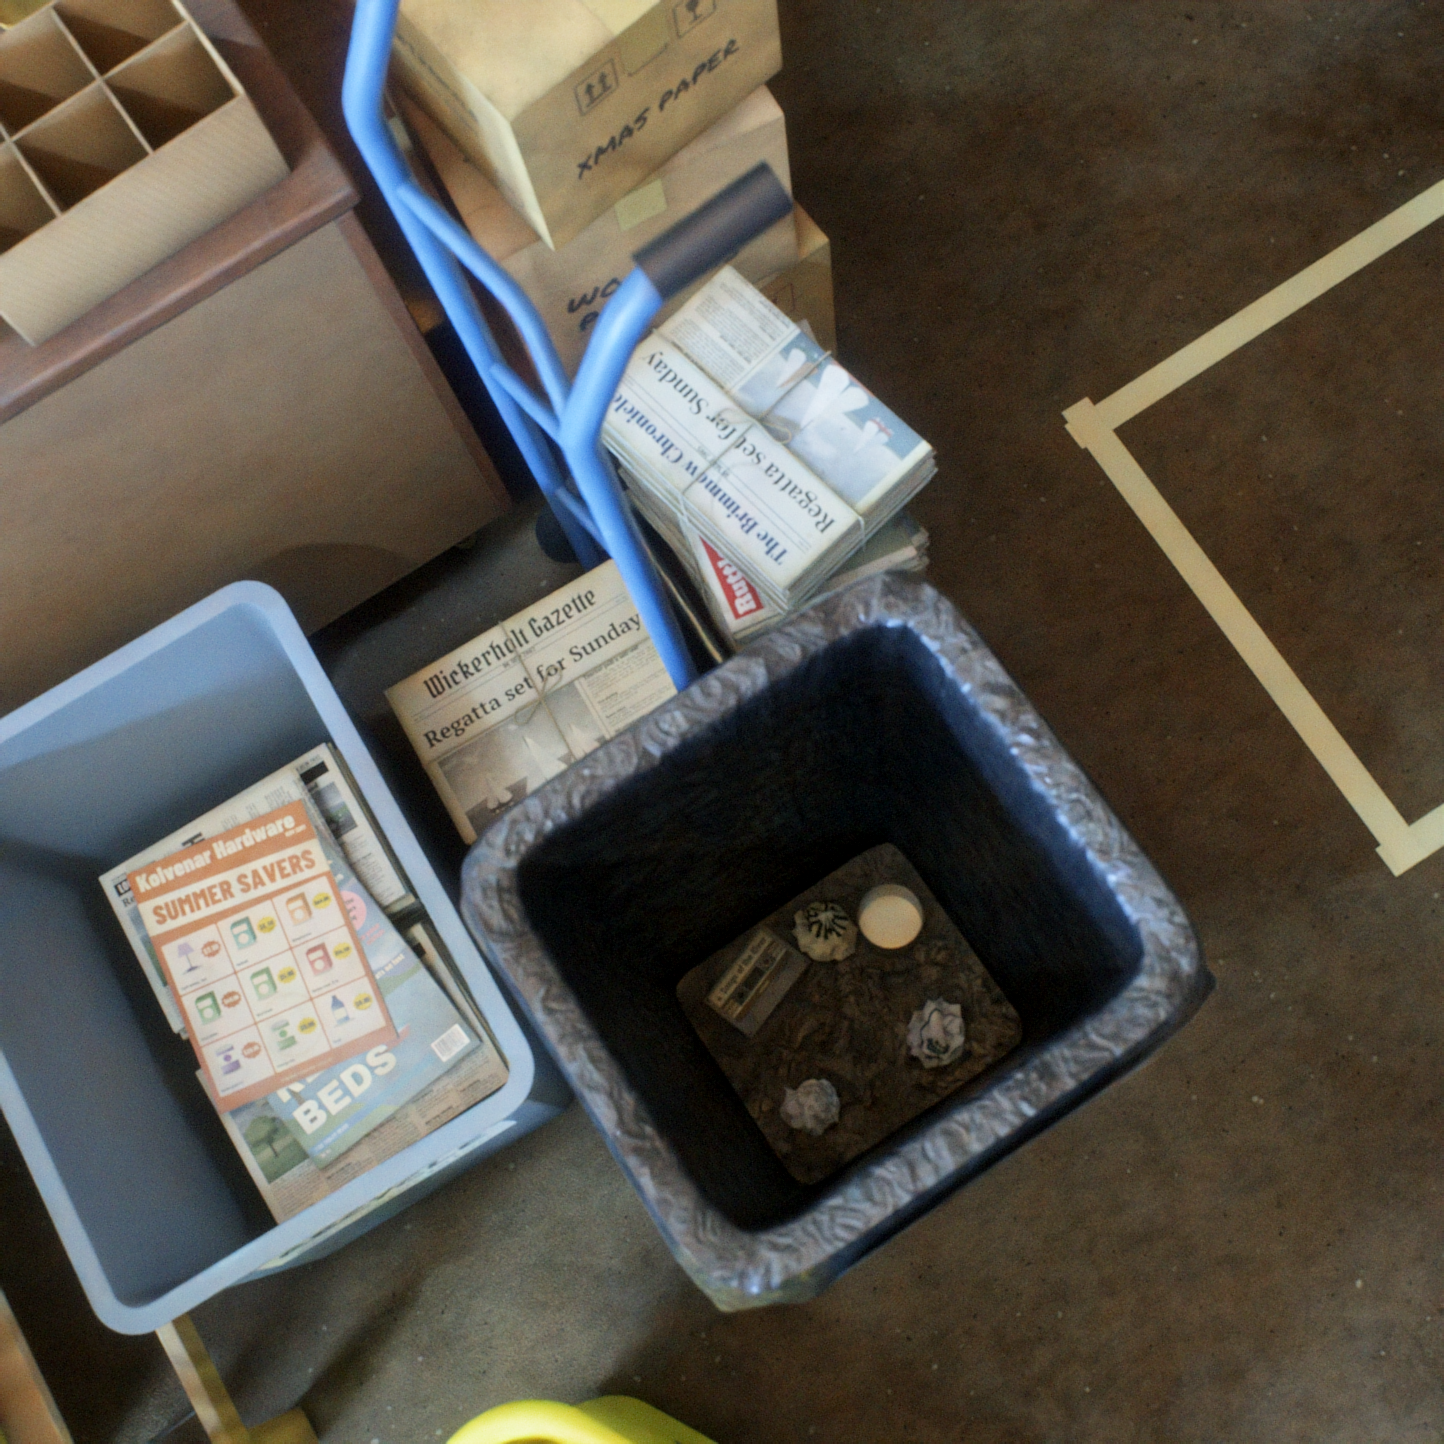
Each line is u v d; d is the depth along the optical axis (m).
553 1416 1.467
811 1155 1.772
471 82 1.410
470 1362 1.901
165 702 1.733
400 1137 1.826
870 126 2.217
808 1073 1.790
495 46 1.416
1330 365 2.073
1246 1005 1.905
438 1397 1.896
